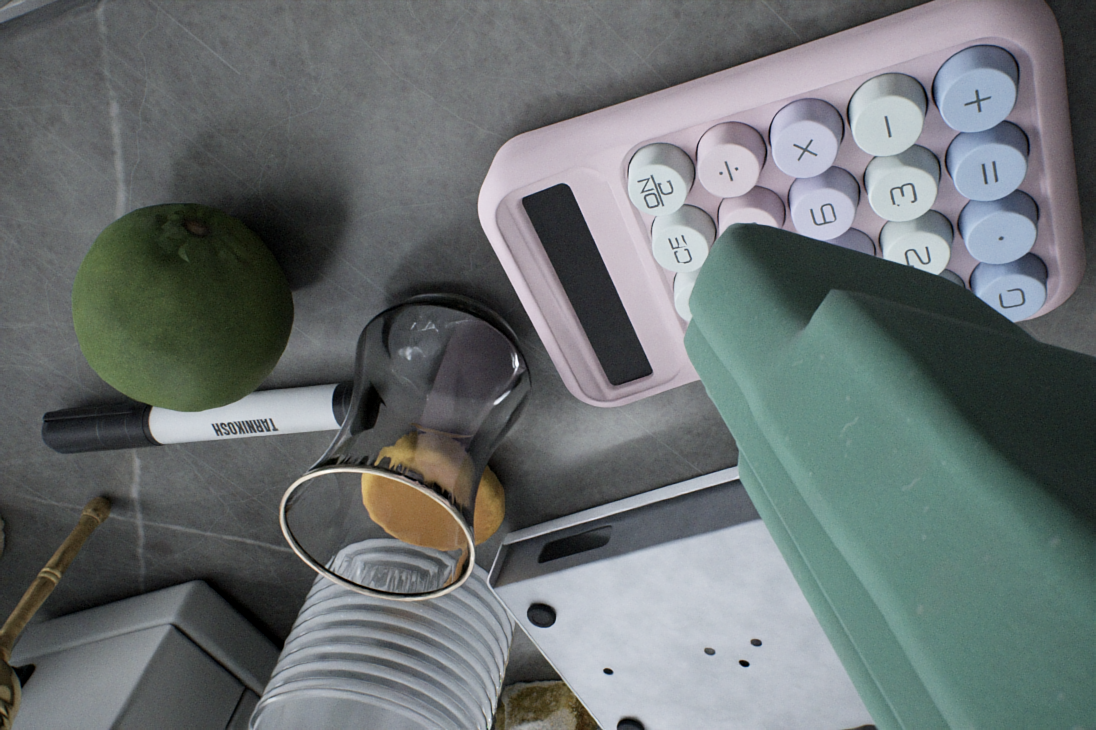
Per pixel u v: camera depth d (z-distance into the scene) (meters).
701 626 0.391
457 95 0.300
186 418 0.395
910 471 0.053
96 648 0.482
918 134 0.257
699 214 0.291
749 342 0.075
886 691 0.052
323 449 0.416
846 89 0.262
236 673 0.488
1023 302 0.284
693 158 0.282
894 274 0.089
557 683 0.496
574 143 0.285
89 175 0.345
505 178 0.289
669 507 0.386
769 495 0.068
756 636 0.387
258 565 0.479
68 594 0.522
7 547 0.503
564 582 0.395
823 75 0.260
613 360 0.330
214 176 0.336
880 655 0.053
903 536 0.053
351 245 0.344
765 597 0.373
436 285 0.348
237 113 0.318
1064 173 0.267
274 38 0.299
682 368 0.329
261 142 0.324
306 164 0.326
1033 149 0.264
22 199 0.358
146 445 0.407
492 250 0.334
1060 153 0.263
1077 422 0.056
